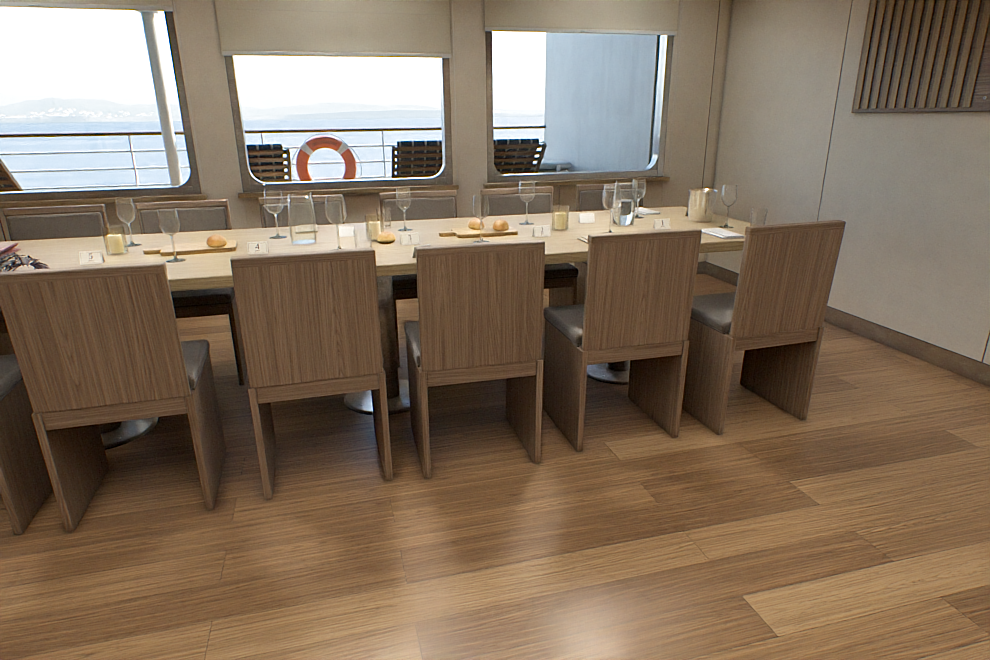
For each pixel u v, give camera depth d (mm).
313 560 1899
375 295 2049
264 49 3884
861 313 3725
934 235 3232
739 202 4712
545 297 4608
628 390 2948
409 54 4099
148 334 1892
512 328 2186
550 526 2043
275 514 2122
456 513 2116
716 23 4594
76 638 1623
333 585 1797
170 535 2021
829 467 2364
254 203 4164
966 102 2980
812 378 2649
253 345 2000
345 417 2802
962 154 3052
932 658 1535
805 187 4058
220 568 1870
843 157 3743
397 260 2360
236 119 3986
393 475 2344
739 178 4685
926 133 3221
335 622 1665
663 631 1624
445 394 3022
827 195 3888
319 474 2357
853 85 3625
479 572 1841
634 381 2879
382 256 2431
